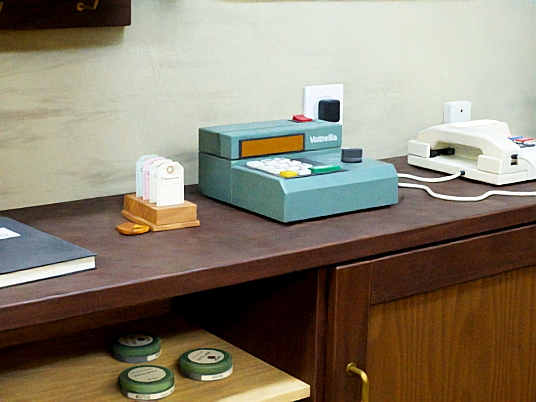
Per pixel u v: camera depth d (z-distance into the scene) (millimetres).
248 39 1669
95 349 1496
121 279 1154
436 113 1958
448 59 1951
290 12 1709
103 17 1485
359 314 1368
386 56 1855
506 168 1653
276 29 1698
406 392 1464
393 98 1884
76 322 1563
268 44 1694
